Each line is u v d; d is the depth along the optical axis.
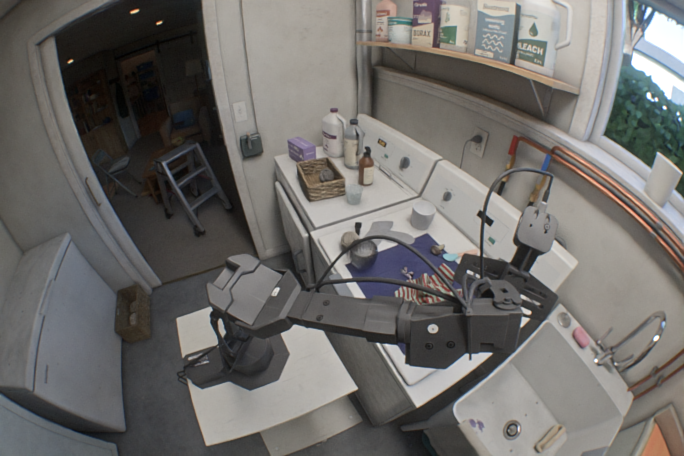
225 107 1.232
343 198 1.107
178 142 2.913
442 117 1.060
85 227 1.172
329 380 0.579
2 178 0.613
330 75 1.381
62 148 0.852
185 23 3.710
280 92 1.328
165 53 4.073
